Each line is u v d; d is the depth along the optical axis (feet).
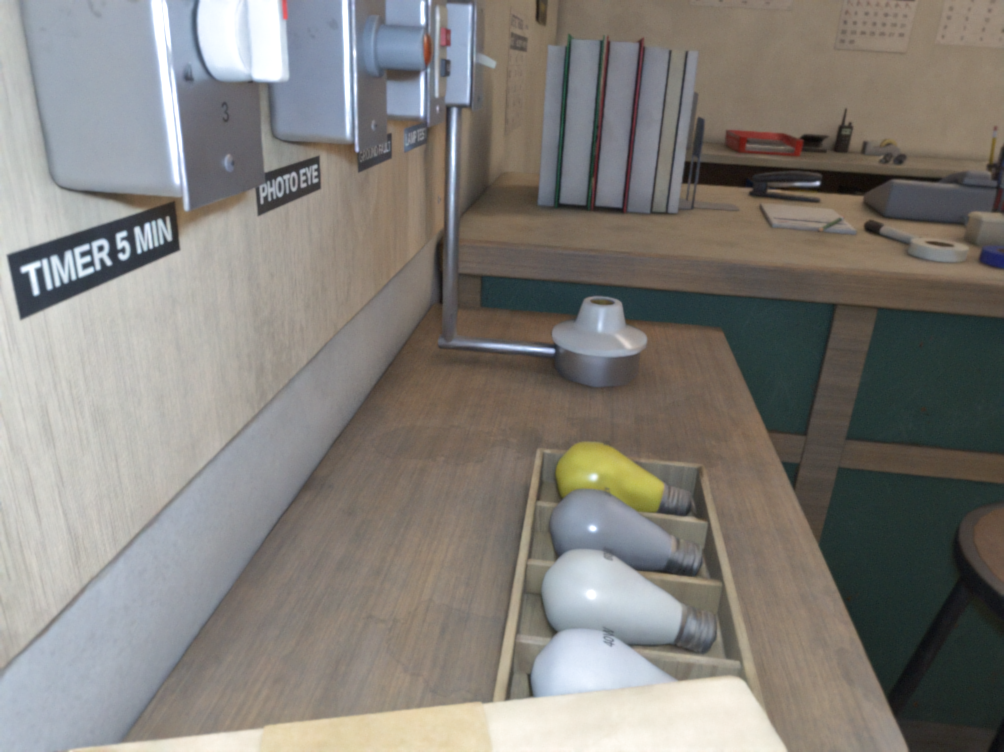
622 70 4.186
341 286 1.829
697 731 0.542
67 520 0.891
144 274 1.003
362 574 1.700
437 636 1.530
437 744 0.519
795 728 1.357
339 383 2.300
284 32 0.801
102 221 0.906
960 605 3.001
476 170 4.596
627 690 0.577
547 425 2.447
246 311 1.321
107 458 0.959
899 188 4.692
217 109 0.823
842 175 11.002
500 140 5.609
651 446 2.348
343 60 1.280
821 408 3.786
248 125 0.899
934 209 4.691
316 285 1.657
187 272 1.112
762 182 5.320
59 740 1.113
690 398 2.706
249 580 1.661
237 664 1.432
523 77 6.767
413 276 3.164
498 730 0.535
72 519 0.900
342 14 1.252
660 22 10.557
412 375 2.774
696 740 0.535
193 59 0.765
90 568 0.944
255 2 0.776
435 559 1.765
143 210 0.988
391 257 2.274
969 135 10.636
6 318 0.767
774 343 3.727
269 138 1.349
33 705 1.049
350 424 2.384
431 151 2.692
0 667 0.802
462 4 2.389
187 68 0.752
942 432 3.800
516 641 1.394
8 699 0.999
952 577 4.114
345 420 2.395
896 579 4.160
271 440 1.814
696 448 2.350
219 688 1.376
